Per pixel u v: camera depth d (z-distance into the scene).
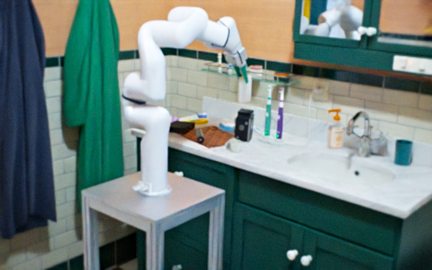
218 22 2.172
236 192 2.223
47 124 2.331
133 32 2.804
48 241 2.650
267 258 2.160
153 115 1.849
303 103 2.510
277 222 2.082
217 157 2.217
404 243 1.812
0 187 2.314
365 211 1.843
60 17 2.465
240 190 2.206
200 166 2.318
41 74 2.263
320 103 2.448
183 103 3.035
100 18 2.451
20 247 2.536
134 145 2.954
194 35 1.840
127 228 3.040
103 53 2.482
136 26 2.811
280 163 2.130
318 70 2.420
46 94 2.480
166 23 1.813
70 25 2.513
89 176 2.564
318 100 2.452
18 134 2.250
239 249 2.243
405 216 1.720
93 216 1.975
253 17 2.620
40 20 2.393
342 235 1.921
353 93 2.330
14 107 2.199
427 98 2.123
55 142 2.567
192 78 2.953
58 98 2.532
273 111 2.611
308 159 2.303
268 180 2.099
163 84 1.845
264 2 2.561
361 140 2.235
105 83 2.519
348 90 2.344
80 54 2.390
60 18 2.466
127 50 2.784
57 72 2.499
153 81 1.819
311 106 2.482
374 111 2.281
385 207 1.758
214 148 2.297
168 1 2.946
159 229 1.754
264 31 2.592
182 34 1.783
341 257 1.927
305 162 2.300
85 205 1.960
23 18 2.153
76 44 2.368
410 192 1.869
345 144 2.377
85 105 2.474
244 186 2.188
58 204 2.651
